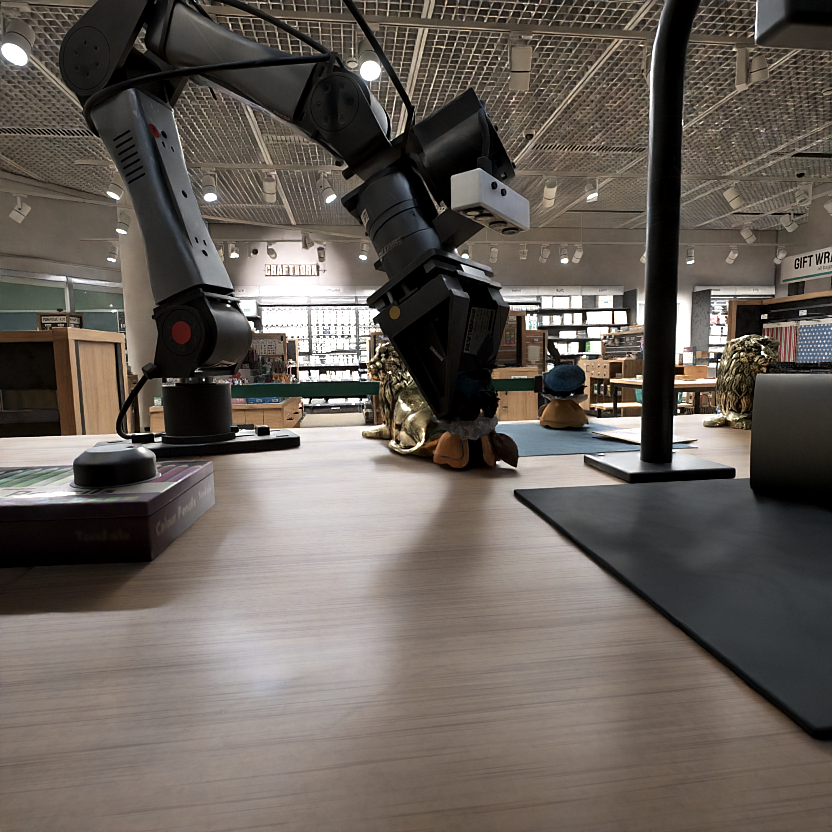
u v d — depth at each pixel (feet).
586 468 1.390
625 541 0.815
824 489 0.994
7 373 5.965
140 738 0.421
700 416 2.476
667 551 0.771
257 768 0.388
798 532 0.842
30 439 2.116
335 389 6.450
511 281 35.352
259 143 20.688
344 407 33.063
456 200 1.271
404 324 1.358
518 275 35.368
